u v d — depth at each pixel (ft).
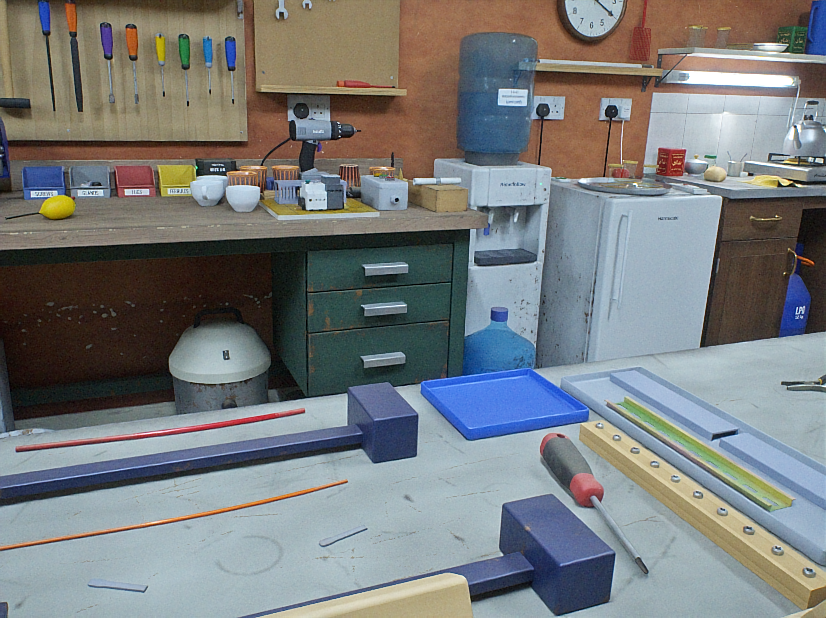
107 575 1.889
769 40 10.523
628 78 9.814
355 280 6.831
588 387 3.144
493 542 2.081
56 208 5.937
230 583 1.875
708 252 8.818
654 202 8.301
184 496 2.255
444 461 2.519
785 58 9.870
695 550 2.077
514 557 1.910
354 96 8.491
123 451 2.510
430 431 2.733
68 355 8.099
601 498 2.262
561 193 8.988
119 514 2.151
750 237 9.328
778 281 9.727
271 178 8.287
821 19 10.171
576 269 8.828
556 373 3.331
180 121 7.768
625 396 3.065
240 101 7.939
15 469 2.373
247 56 7.931
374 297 6.954
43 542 2.002
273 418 2.785
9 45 6.902
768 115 10.888
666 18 9.776
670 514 2.250
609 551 1.812
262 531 2.094
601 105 9.741
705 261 8.840
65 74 7.248
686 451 2.560
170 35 7.503
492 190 8.219
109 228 5.764
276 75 8.052
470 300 8.513
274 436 2.510
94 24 7.222
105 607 1.775
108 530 2.058
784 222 9.480
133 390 8.285
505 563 1.885
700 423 2.762
